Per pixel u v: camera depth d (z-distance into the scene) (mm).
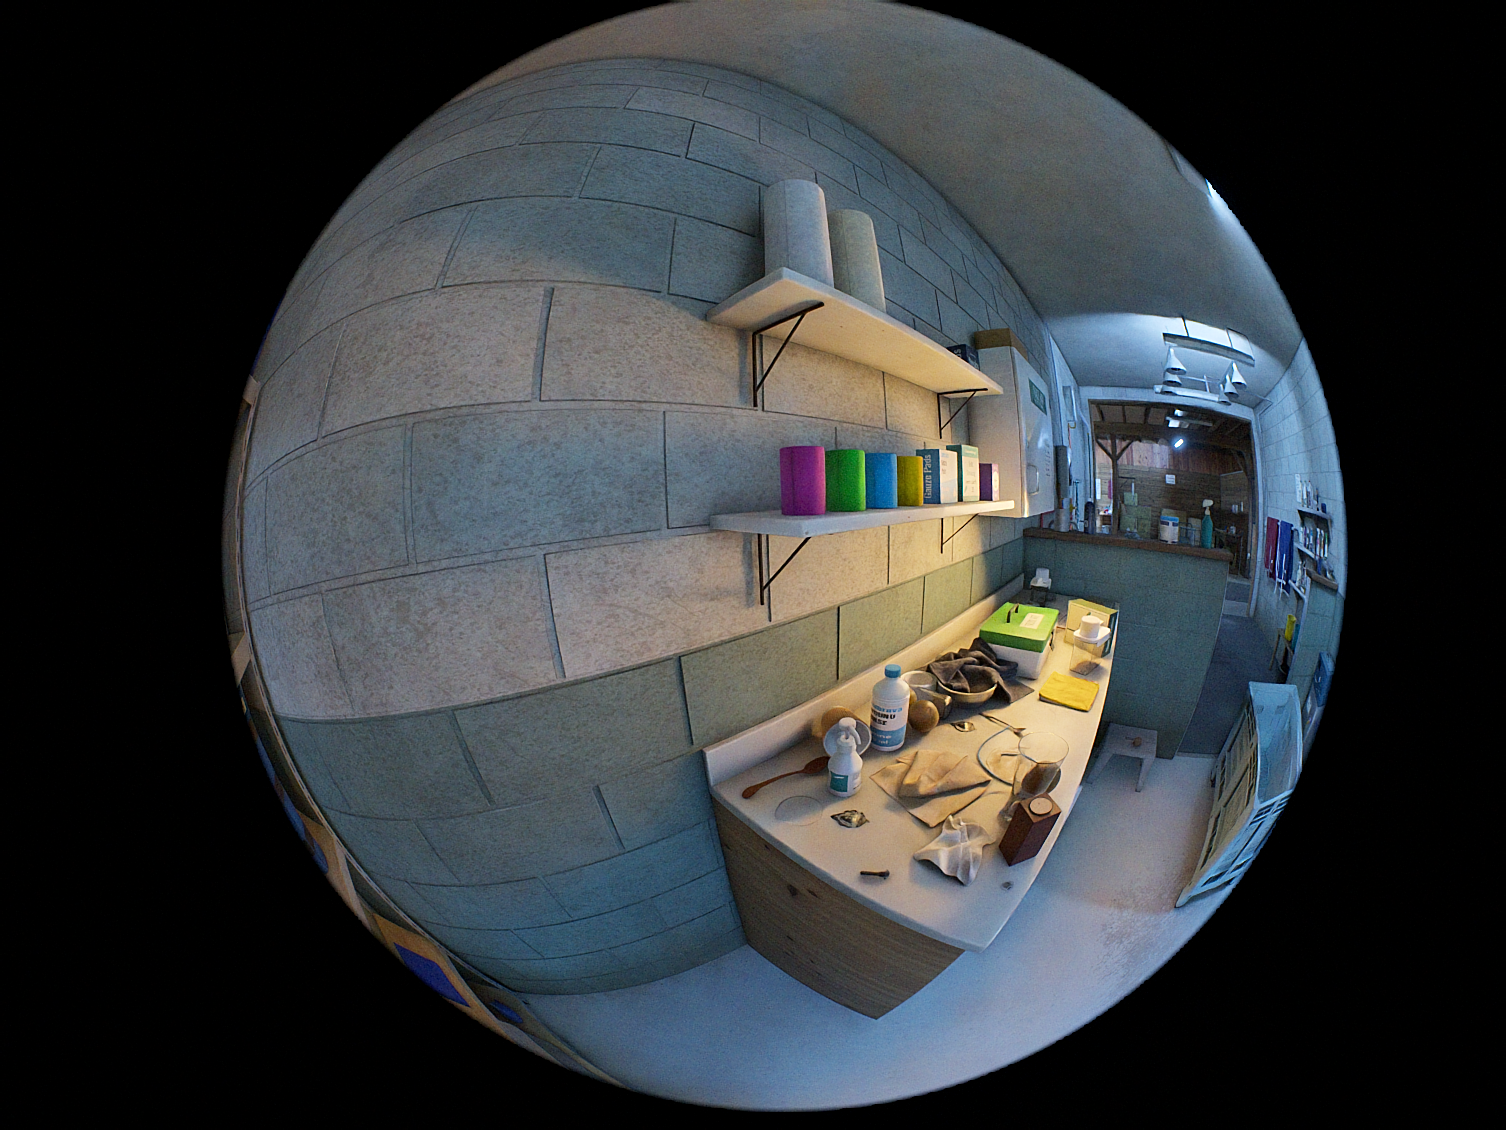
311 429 169
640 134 404
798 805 640
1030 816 395
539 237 381
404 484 336
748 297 526
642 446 575
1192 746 1119
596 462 530
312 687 173
